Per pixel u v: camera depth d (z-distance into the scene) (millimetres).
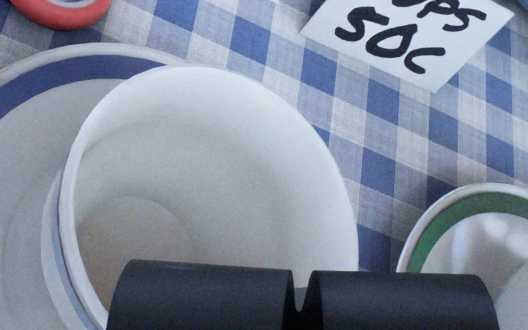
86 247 260
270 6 354
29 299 251
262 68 338
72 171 210
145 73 233
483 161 380
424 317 98
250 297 100
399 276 104
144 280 102
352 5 348
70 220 205
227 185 274
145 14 320
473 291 101
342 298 100
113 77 286
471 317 98
